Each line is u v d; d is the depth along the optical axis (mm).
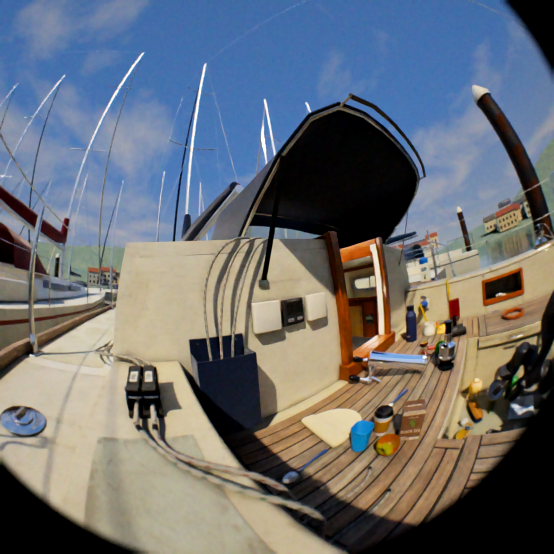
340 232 2159
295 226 2134
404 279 1493
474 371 398
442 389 328
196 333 587
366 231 1883
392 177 1252
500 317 437
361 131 832
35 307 1143
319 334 821
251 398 490
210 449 146
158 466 94
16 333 697
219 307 655
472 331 566
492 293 690
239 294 668
